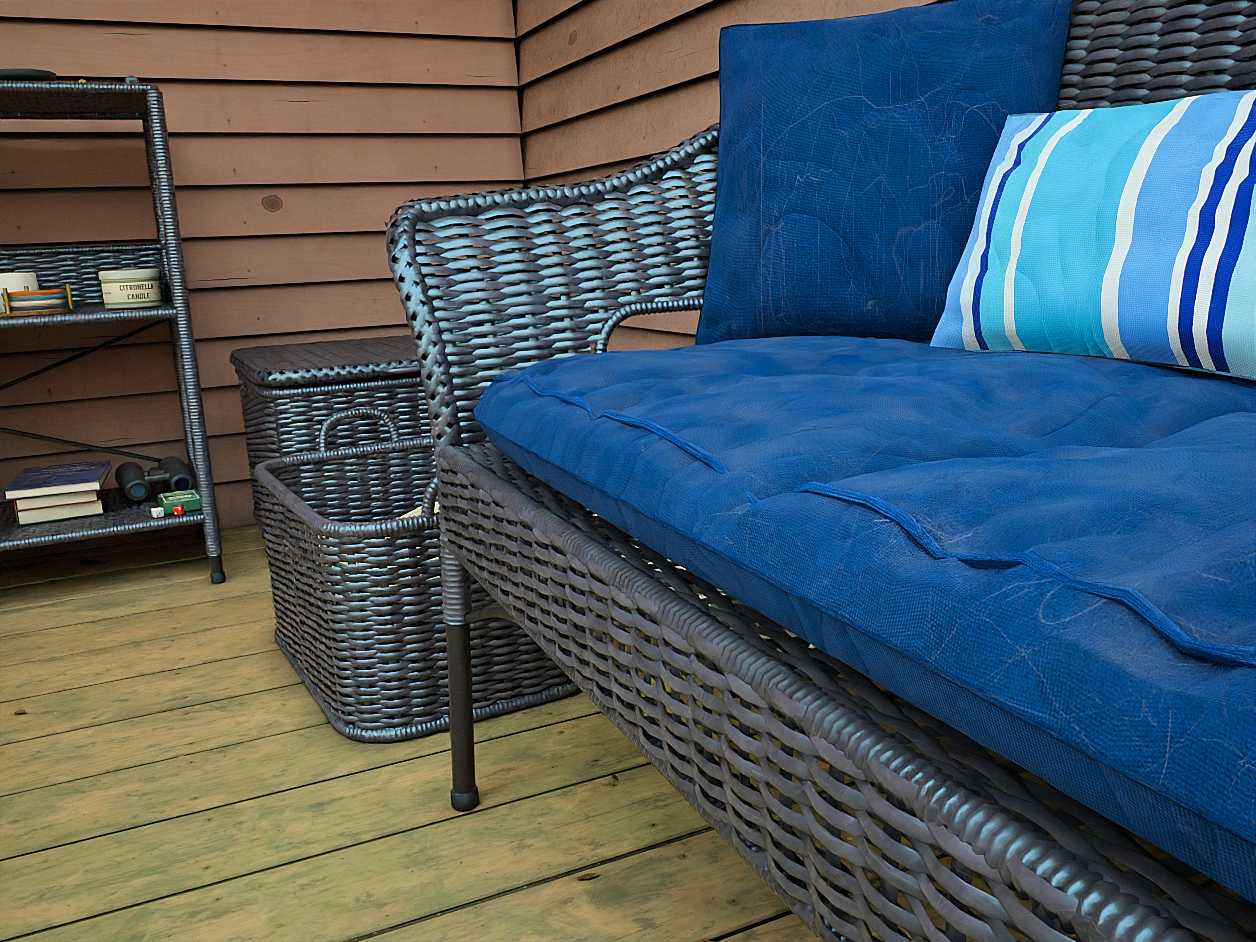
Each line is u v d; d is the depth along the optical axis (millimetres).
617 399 695
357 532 1164
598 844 1003
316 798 1108
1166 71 831
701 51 1629
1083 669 287
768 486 502
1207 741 251
